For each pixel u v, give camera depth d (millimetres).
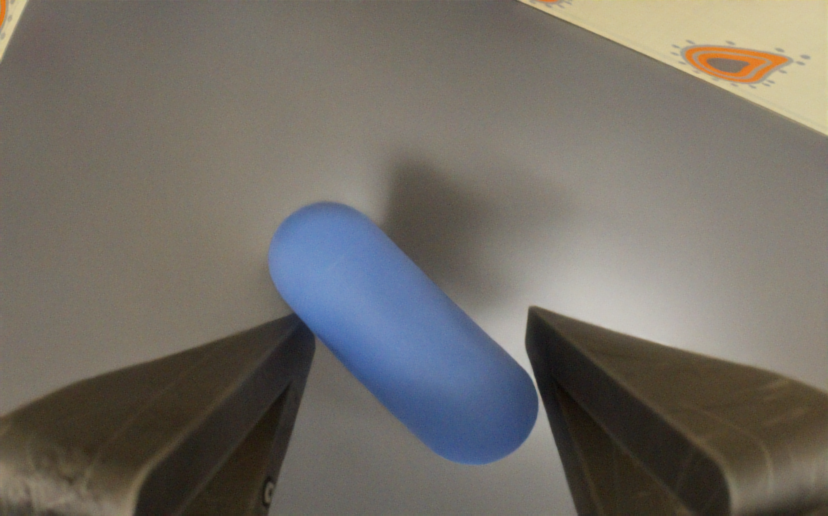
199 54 258
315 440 215
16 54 262
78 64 259
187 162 247
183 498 55
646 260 228
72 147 250
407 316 98
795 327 214
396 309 99
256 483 80
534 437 211
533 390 96
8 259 237
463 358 94
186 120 251
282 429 94
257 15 261
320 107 250
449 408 89
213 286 233
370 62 254
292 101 252
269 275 234
